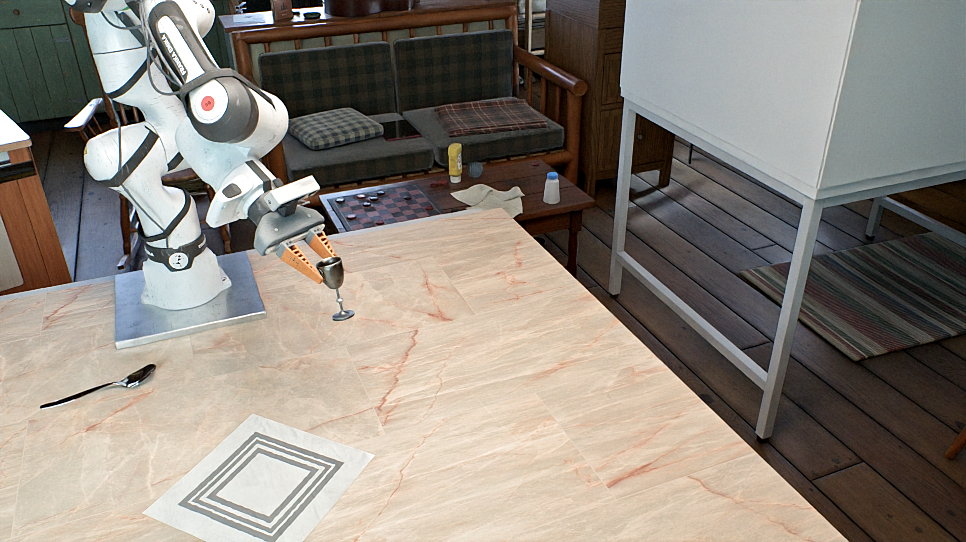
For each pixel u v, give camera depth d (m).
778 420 2.504
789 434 2.445
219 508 1.180
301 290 1.741
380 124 3.583
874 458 2.347
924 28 1.846
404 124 3.748
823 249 3.511
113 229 3.753
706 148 2.382
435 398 1.406
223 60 5.299
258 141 1.226
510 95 4.222
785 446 2.398
